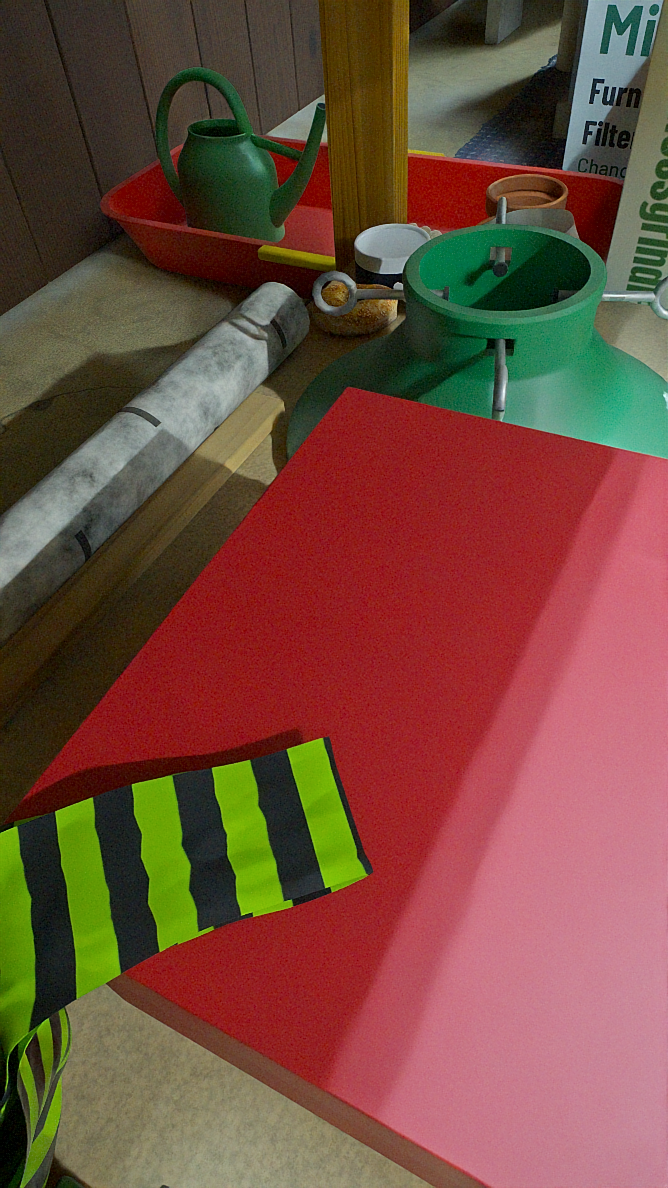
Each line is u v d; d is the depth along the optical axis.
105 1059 0.401
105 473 0.619
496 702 0.307
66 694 0.556
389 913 0.256
